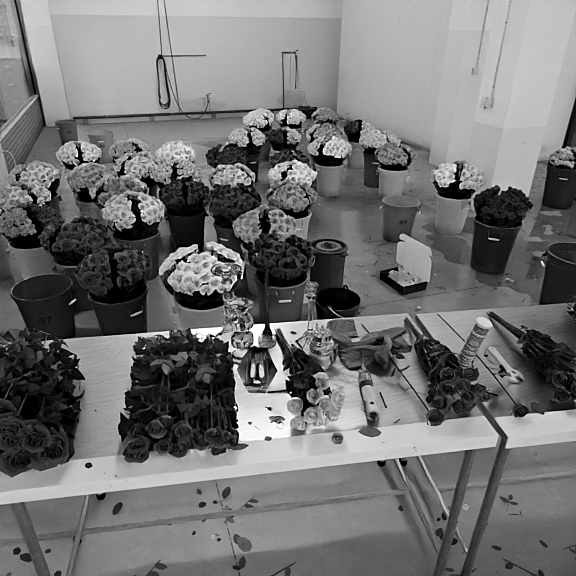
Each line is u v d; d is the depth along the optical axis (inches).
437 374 62.63
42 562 58.02
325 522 84.74
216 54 433.93
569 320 80.06
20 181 182.62
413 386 65.05
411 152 230.67
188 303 119.90
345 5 424.56
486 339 75.00
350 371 67.79
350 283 163.91
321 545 80.98
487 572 77.15
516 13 189.60
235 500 88.55
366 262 178.65
